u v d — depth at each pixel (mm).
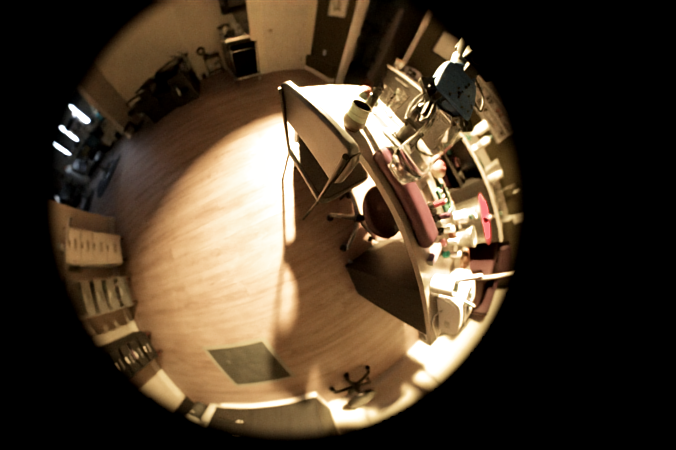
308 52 1697
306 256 957
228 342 677
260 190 1118
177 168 1195
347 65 1405
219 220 1030
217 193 1104
